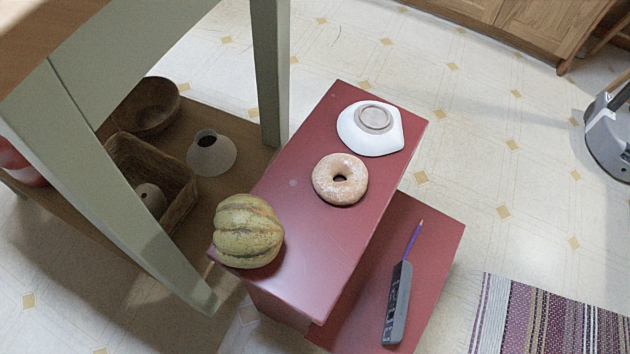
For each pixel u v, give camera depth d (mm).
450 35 1560
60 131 264
